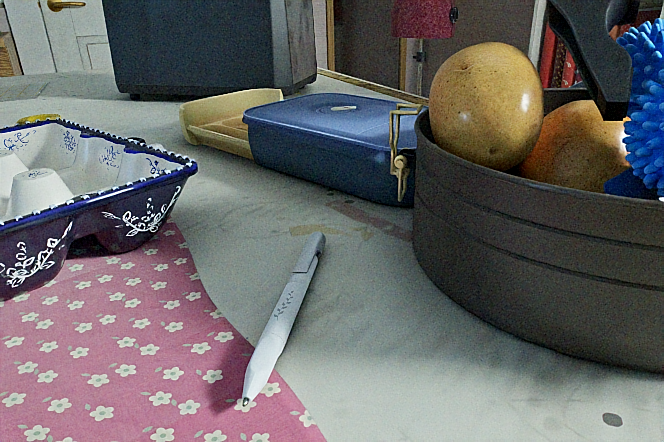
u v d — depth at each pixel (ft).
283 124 1.336
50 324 0.805
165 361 0.717
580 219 0.614
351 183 1.215
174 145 1.713
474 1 9.105
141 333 0.777
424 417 0.614
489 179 0.684
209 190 1.322
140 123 2.009
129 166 1.113
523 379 0.667
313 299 0.851
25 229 0.778
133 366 0.709
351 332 0.767
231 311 0.826
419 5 7.731
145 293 0.879
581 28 0.791
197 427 0.607
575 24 0.796
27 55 7.455
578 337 0.673
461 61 0.812
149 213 0.975
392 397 0.645
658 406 0.619
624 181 0.793
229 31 2.135
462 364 0.696
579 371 0.678
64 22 7.567
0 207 1.081
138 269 0.955
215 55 2.192
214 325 0.790
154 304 0.848
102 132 1.236
